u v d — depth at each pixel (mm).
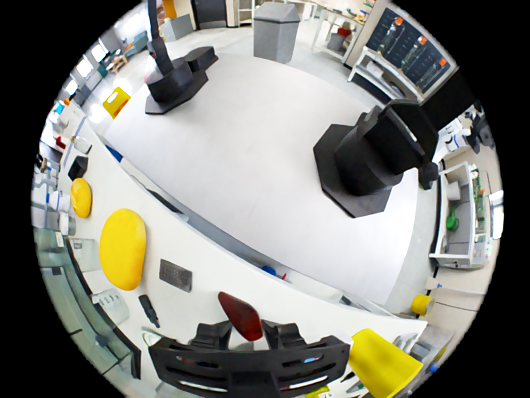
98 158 179
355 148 190
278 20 564
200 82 274
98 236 155
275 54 1000
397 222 254
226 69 297
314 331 159
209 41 1338
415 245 973
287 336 93
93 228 156
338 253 238
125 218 120
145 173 240
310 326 161
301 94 289
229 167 250
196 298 160
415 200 268
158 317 147
